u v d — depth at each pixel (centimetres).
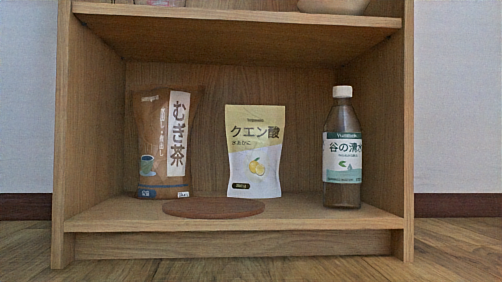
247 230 54.7
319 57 72.9
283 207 60.8
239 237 54.6
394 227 52.7
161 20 52.2
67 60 48.8
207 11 51.4
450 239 66.3
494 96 89.5
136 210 56.3
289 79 82.2
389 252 56.8
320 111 82.7
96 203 61.1
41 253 54.8
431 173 87.4
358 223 52.2
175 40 62.2
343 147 58.3
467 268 50.6
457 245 62.3
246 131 71.9
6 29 78.6
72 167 50.8
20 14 79.0
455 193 87.6
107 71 65.9
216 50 68.5
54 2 79.8
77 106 52.3
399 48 55.0
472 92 89.0
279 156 73.7
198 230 50.0
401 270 49.4
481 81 89.3
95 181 60.4
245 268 49.4
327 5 56.8
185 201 61.3
